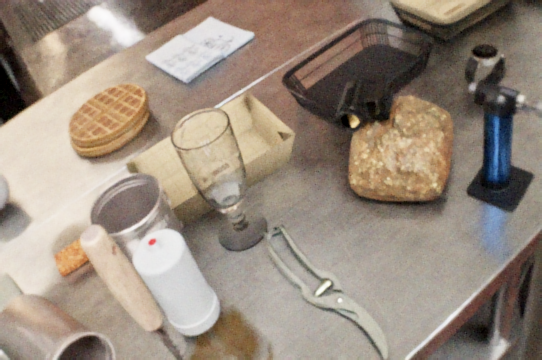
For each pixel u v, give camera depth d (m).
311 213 0.747
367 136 0.714
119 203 0.694
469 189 0.695
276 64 1.049
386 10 1.098
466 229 0.657
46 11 4.772
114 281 0.369
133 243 0.621
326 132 0.862
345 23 1.099
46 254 0.831
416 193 0.686
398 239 0.676
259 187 0.812
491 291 0.614
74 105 1.162
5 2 5.621
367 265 0.661
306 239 0.717
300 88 0.947
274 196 0.790
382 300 0.620
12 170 1.045
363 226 0.707
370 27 1.062
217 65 1.108
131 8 4.128
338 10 1.148
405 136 0.686
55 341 0.571
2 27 3.994
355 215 0.724
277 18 1.192
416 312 0.596
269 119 0.852
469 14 0.921
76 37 4.037
